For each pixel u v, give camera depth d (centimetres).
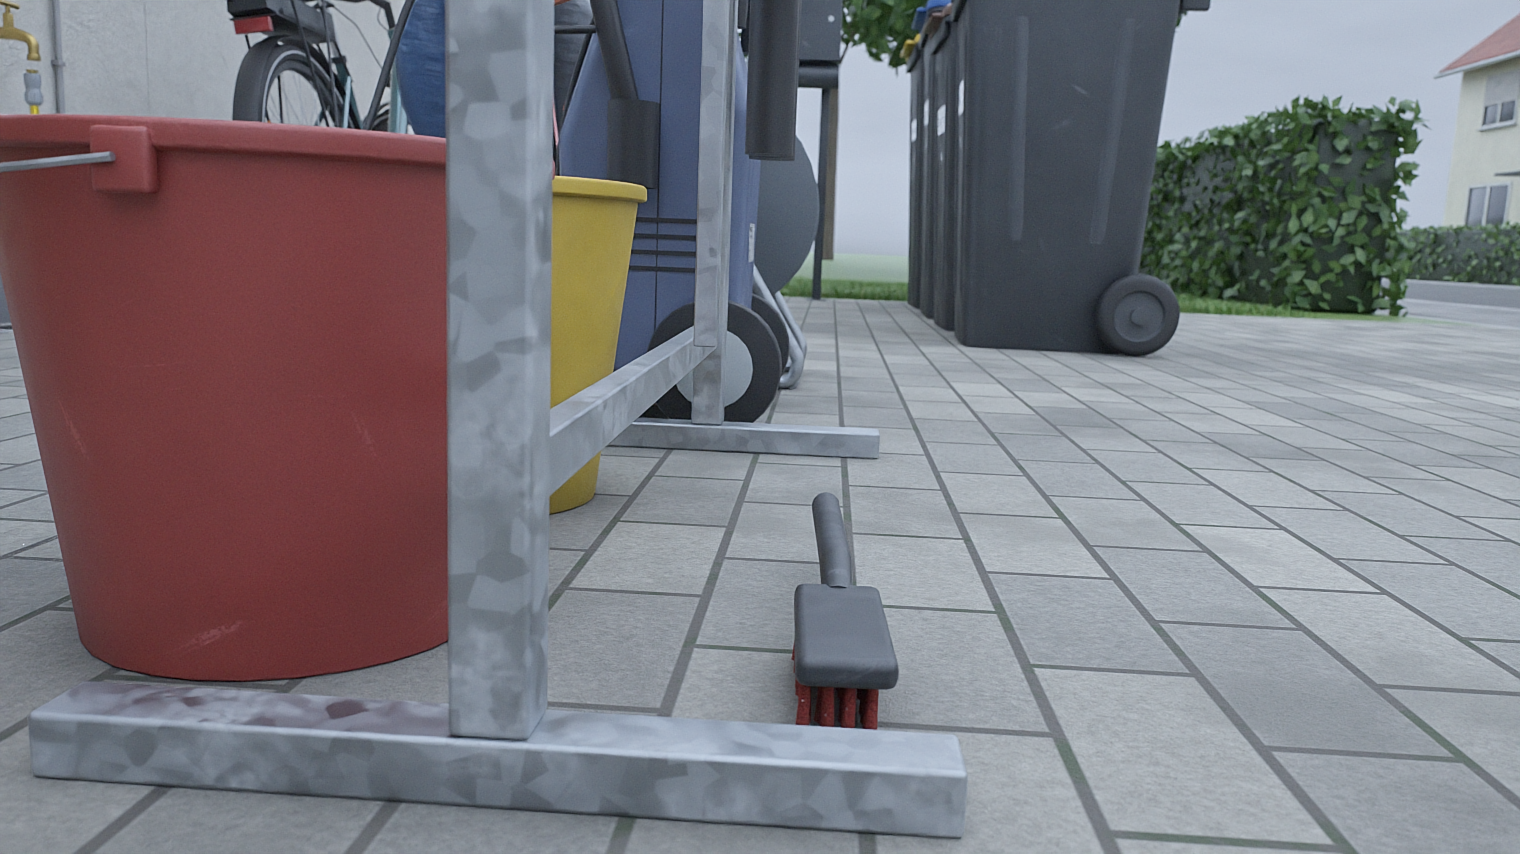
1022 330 291.6
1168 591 85.3
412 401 61.8
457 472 47.1
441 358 62.6
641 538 94.5
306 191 55.7
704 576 84.5
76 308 56.7
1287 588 87.3
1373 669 70.5
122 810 47.9
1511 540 105.8
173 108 321.4
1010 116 281.3
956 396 194.6
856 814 48.1
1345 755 57.9
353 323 58.4
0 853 44.3
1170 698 64.5
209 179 54.2
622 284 103.8
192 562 59.6
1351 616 80.9
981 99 281.5
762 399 144.4
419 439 62.8
